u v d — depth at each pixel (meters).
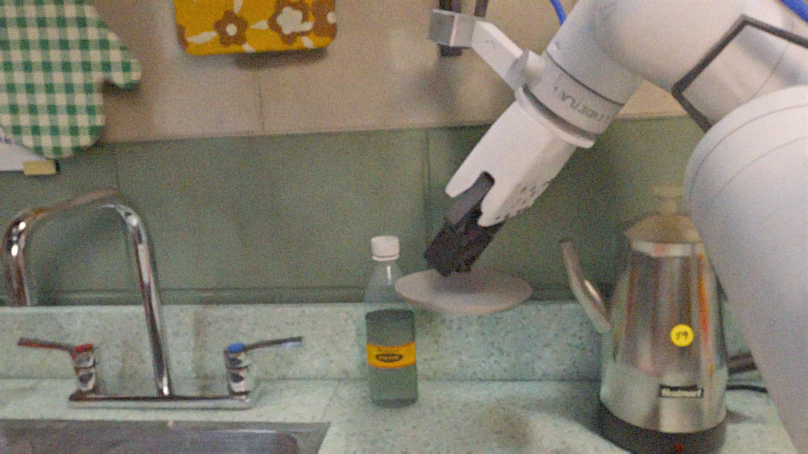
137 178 0.800
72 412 0.759
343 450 0.646
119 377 0.842
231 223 0.799
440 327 0.772
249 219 0.795
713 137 0.264
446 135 0.742
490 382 0.777
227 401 0.739
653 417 0.592
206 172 0.788
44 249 0.839
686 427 0.586
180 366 0.827
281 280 0.809
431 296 0.537
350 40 0.730
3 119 0.722
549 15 0.699
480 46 0.511
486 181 0.496
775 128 0.242
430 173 0.755
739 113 0.258
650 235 0.573
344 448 0.650
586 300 0.619
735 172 0.246
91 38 0.688
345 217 0.780
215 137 0.776
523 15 0.702
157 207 0.806
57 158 0.731
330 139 0.760
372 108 0.745
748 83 0.366
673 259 0.566
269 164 0.776
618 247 0.614
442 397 0.746
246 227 0.798
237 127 0.770
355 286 0.799
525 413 0.699
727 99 0.377
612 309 0.618
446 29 0.491
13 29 0.696
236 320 0.803
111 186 0.807
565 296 0.770
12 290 0.526
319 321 0.790
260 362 0.812
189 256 0.816
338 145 0.760
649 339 0.581
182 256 0.817
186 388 0.766
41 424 0.729
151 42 0.758
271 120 0.763
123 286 0.837
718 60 0.357
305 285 0.807
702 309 0.570
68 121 0.713
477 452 0.630
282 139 0.767
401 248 0.780
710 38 0.349
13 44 0.700
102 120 0.717
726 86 0.369
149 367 0.833
